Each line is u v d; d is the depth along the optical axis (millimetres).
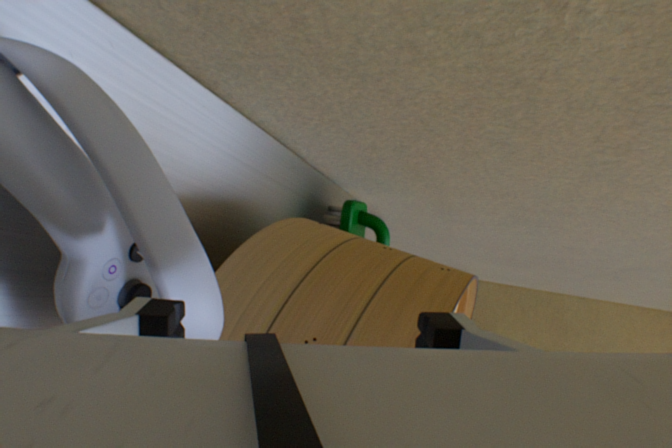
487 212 546
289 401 51
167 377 67
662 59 178
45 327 216
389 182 491
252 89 301
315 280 276
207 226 326
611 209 420
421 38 201
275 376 60
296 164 443
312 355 79
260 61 257
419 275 284
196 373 69
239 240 366
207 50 255
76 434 52
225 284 283
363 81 257
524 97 236
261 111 342
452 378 74
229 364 73
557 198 420
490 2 167
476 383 73
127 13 229
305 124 352
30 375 64
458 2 171
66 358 70
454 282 280
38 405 57
